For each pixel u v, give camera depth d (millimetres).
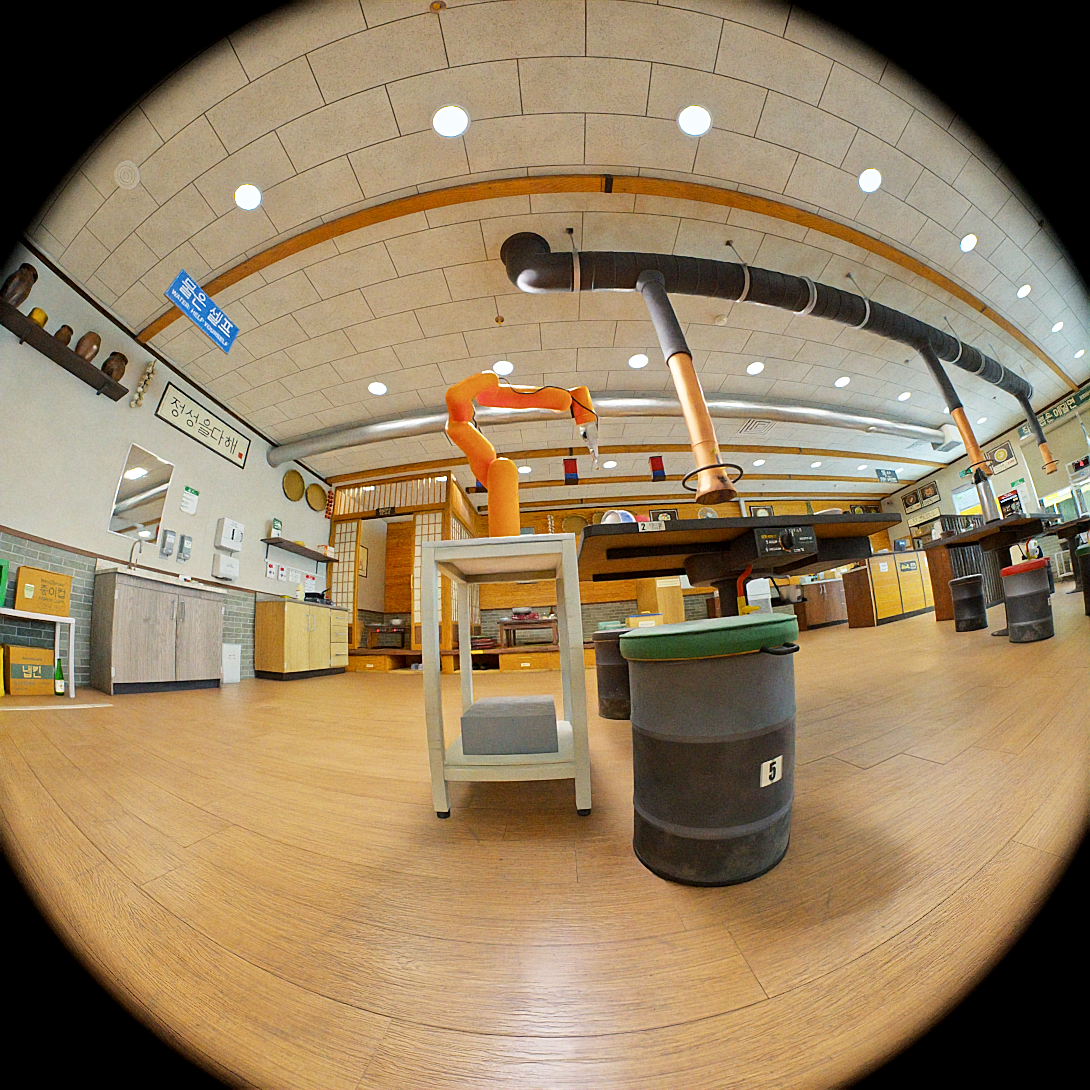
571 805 753
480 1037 151
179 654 1689
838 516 852
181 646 1719
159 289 1116
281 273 1464
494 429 3755
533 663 4055
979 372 1432
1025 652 662
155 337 1446
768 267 1619
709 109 705
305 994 157
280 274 1468
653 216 1410
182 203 701
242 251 1195
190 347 1708
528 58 546
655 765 492
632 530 878
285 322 1862
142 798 411
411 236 1479
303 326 1952
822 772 635
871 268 1327
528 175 1183
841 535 1015
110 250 635
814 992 125
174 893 215
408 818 675
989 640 1084
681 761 455
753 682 437
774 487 5586
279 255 1289
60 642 925
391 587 6244
